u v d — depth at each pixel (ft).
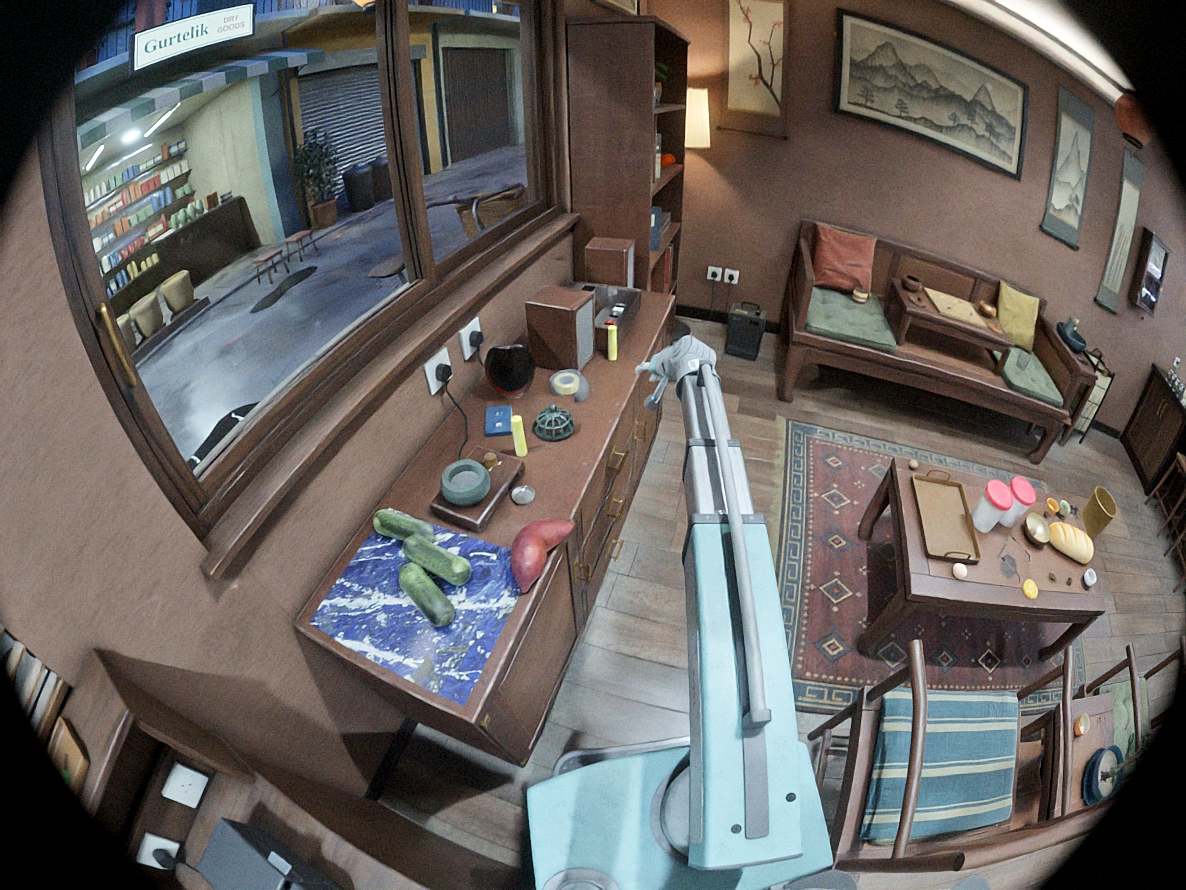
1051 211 5.321
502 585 2.728
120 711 0.787
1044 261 6.093
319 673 2.697
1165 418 4.662
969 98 4.930
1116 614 3.647
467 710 2.128
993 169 5.619
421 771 3.681
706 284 9.731
